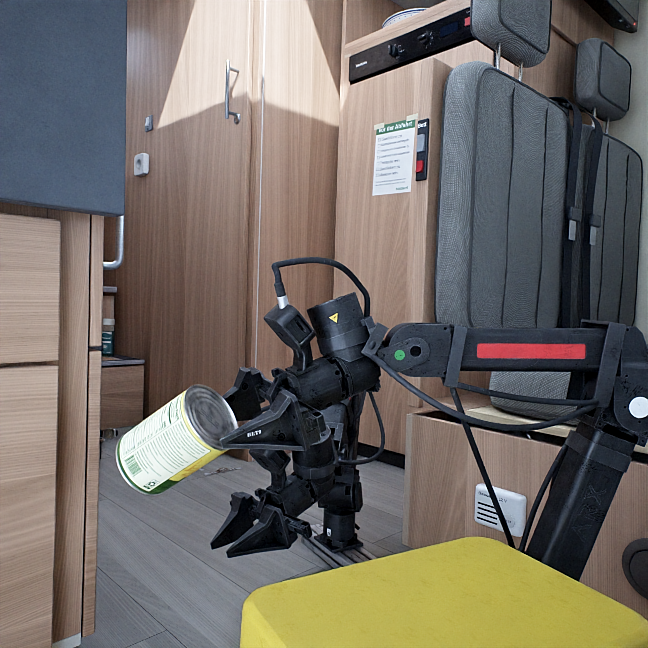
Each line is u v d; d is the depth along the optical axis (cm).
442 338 63.2
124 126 64.2
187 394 56.5
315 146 181.9
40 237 61.3
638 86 174.6
